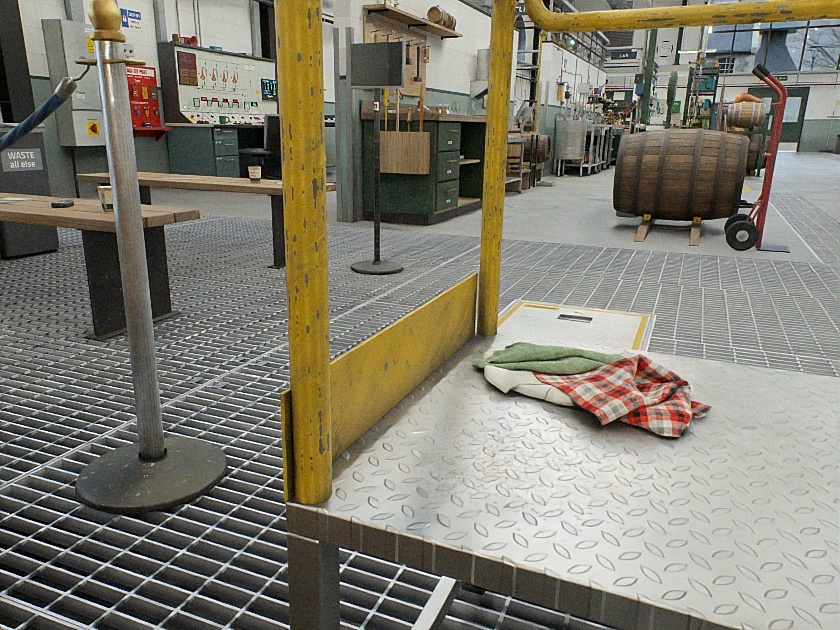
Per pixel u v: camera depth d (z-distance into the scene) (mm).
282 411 541
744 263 4081
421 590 1156
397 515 548
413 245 4512
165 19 7575
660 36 25763
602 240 4820
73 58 6372
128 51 7180
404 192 5412
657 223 5731
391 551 533
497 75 917
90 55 6537
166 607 1111
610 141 13151
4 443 1661
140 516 1401
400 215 5478
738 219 4805
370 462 632
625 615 465
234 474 1535
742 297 3240
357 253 4222
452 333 920
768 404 786
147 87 7523
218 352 2378
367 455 646
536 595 489
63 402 1913
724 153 4926
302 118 474
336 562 596
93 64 1306
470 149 6399
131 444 1615
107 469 1482
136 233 1343
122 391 1984
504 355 877
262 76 9032
